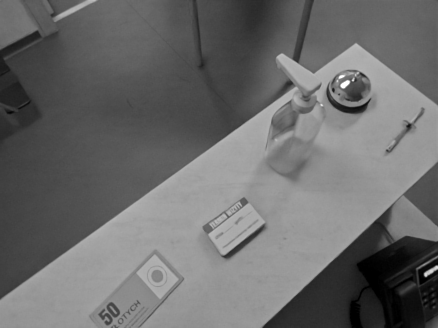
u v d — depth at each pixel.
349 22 2.206
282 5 2.284
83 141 1.859
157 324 0.509
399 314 0.720
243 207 0.571
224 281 0.534
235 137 0.645
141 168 1.782
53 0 2.345
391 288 0.665
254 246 0.556
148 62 2.091
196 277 0.537
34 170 1.788
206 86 2.004
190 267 0.544
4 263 1.585
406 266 0.692
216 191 0.598
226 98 1.965
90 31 2.212
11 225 1.662
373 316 0.790
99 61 2.101
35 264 1.580
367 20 2.211
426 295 0.732
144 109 1.942
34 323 0.513
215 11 2.271
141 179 1.755
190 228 0.571
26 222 1.668
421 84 1.984
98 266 0.547
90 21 2.251
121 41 2.170
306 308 0.800
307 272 0.537
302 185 0.601
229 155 0.629
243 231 0.553
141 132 1.877
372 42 2.129
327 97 0.675
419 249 0.762
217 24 2.219
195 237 0.564
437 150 0.626
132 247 0.559
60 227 1.654
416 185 1.715
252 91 1.983
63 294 0.529
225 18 2.241
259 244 0.557
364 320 0.787
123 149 1.833
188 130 1.877
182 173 0.615
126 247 0.559
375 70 0.708
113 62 2.096
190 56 2.106
